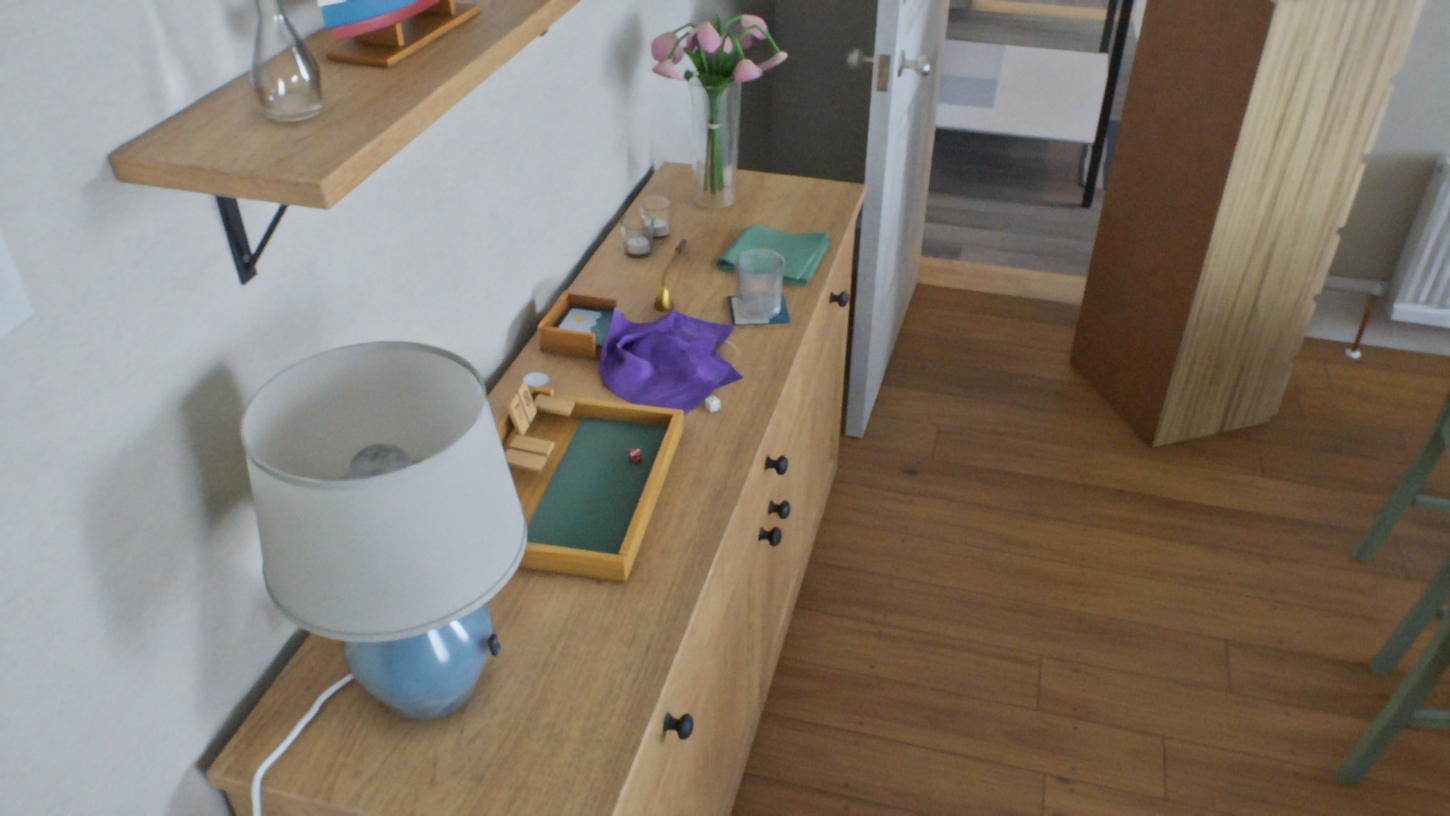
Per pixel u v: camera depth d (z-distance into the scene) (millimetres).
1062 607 2468
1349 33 2341
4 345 877
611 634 1319
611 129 2091
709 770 1725
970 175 4189
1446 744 2183
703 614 1465
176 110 1015
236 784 1163
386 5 1088
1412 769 2138
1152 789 2104
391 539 987
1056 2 5813
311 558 996
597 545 1424
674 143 2484
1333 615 2449
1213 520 2690
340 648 1302
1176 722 2224
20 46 849
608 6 1981
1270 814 2062
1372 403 3062
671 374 1732
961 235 3819
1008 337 3321
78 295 939
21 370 896
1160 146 2659
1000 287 3538
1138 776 2126
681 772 1525
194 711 1174
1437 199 2910
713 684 1648
